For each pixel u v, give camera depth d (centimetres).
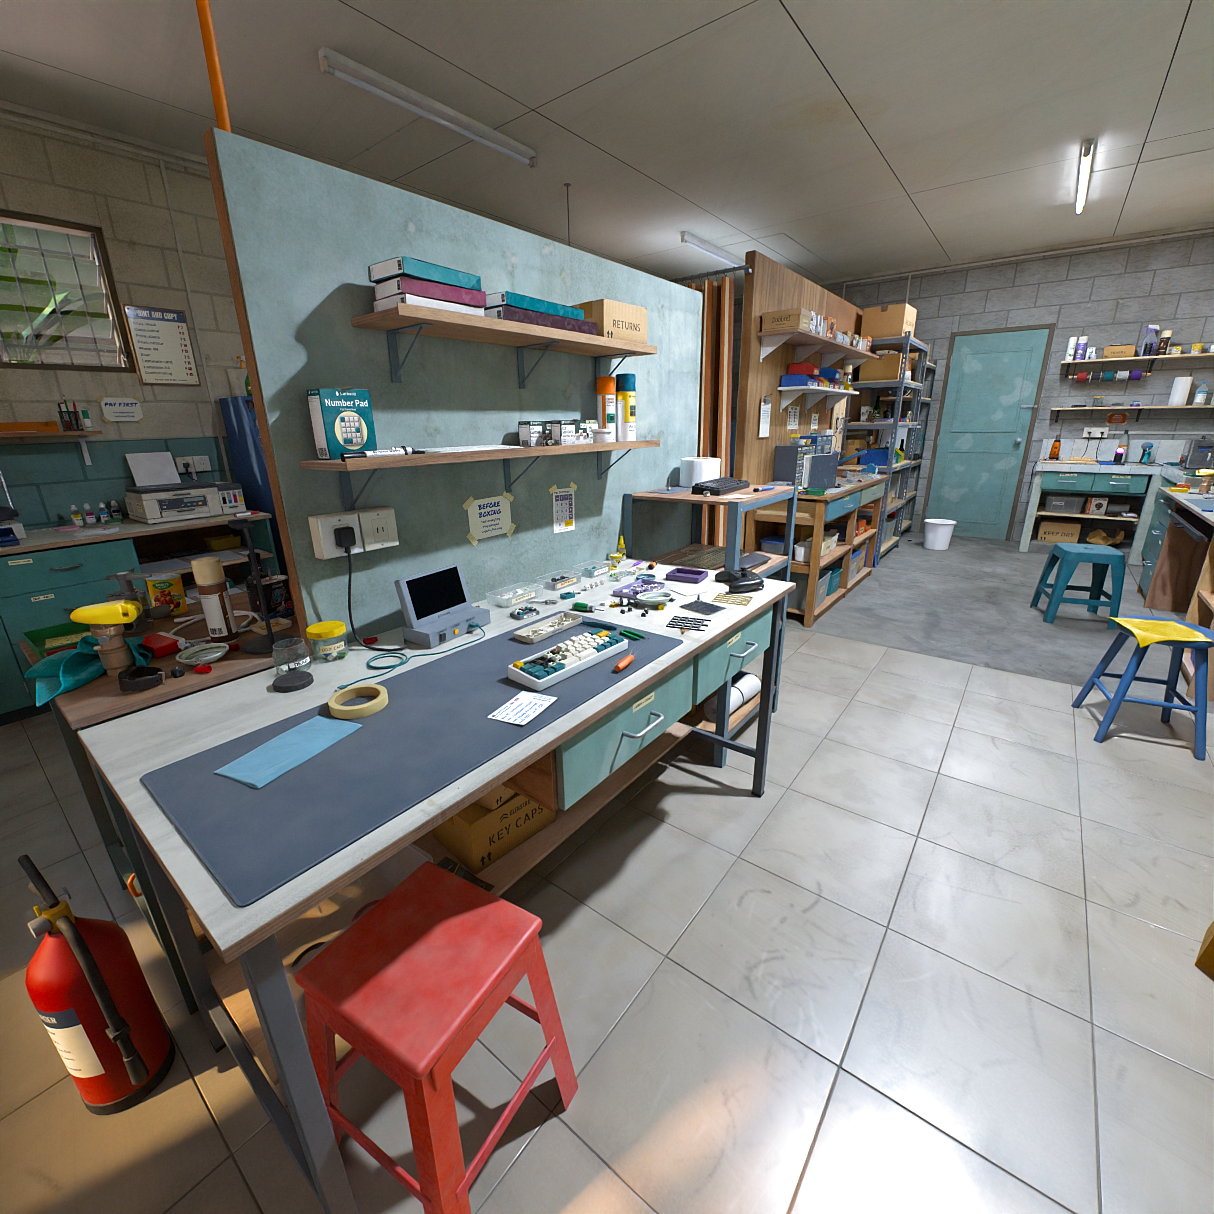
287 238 100.4
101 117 257.7
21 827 177.2
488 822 132.5
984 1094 101.4
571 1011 118.7
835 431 447.9
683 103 263.0
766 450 353.8
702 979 125.1
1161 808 174.8
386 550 128.3
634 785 193.8
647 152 311.0
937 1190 88.5
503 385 146.2
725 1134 96.9
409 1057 69.2
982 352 536.8
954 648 302.5
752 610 140.8
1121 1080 102.5
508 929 87.1
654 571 180.0
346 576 121.7
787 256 513.7
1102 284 472.9
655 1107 101.2
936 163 327.9
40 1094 103.9
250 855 62.0
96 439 289.0
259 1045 96.1
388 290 108.4
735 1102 101.6
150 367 299.2
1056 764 199.1
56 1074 107.1
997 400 540.0
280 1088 105.0
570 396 166.9
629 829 172.6
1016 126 285.3
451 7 197.9
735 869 156.0
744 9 202.0
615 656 113.9
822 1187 89.5
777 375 346.0
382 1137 97.4
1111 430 494.4
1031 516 506.2
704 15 204.7
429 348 127.2
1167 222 426.4
